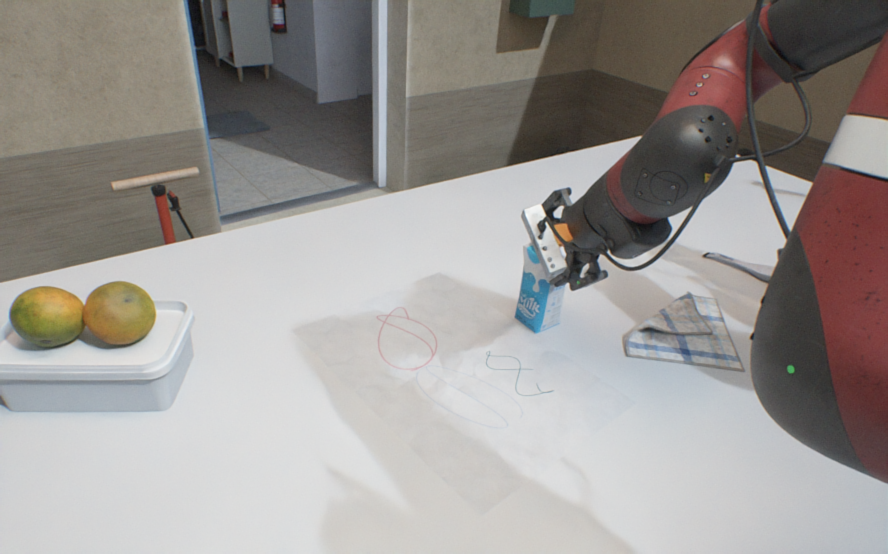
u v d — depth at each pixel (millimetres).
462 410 805
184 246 1114
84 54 2050
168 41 2182
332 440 750
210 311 955
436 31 2827
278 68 4824
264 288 1016
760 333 413
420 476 712
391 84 2968
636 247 701
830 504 712
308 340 908
